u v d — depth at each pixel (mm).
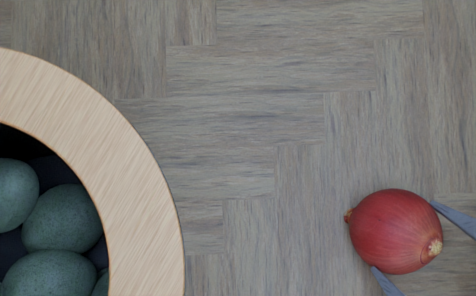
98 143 467
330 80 781
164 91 781
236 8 791
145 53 786
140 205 463
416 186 768
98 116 469
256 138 775
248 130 776
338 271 759
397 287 757
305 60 784
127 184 464
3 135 680
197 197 769
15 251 755
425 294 756
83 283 680
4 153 727
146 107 780
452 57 783
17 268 683
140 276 458
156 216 462
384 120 776
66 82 472
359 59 784
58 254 687
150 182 465
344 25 788
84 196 706
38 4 793
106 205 463
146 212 462
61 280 673
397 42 785
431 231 692
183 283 458
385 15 789
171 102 780
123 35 788
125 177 465
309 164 772
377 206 705
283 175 771
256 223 765
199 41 787
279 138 775
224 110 779
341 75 782
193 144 775
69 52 787
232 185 770
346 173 770
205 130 776
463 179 769
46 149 748
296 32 787
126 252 460
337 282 758
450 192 767
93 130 468
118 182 465
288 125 776
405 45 785
